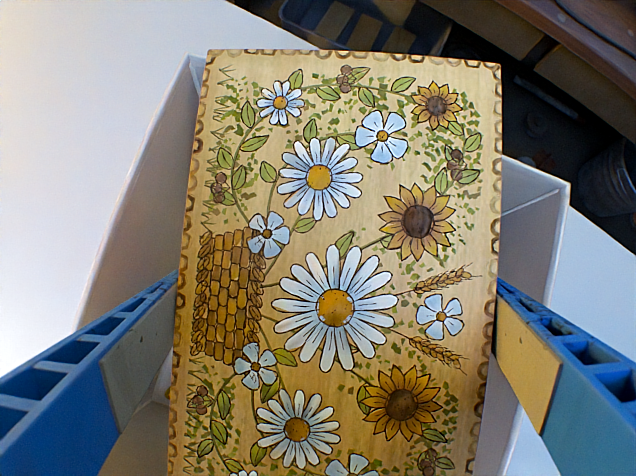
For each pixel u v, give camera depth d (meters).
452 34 1.259
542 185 0.265
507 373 0.106
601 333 0.519
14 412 0.064
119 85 0.515
